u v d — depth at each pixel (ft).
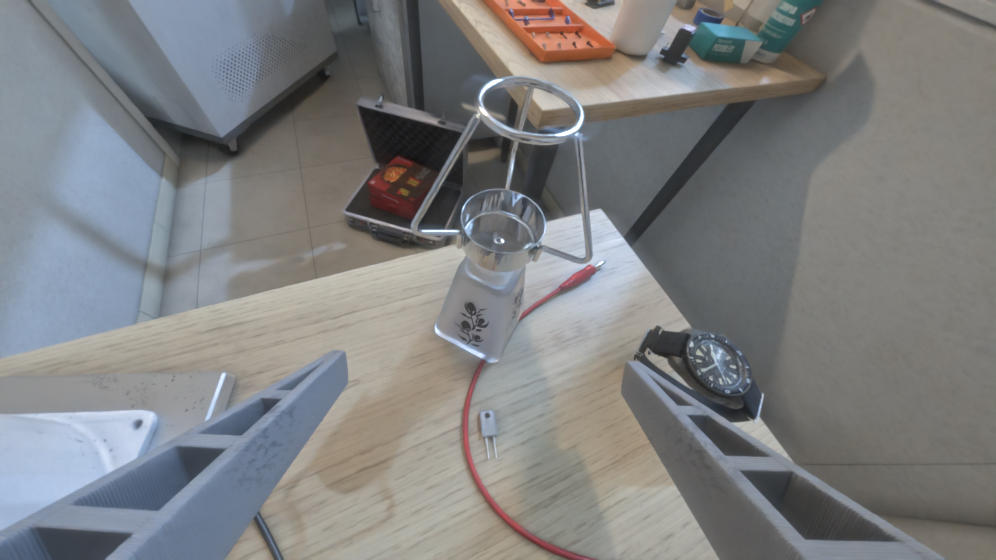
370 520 0.570
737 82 1.567
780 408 2.507
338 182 4.793
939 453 1.744
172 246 3.887
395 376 0.712
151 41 3.393
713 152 2.466
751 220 2.344
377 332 0.762
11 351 2.060
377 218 4.184
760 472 0.178
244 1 4.144
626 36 1.518
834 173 1.853
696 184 2.666
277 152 4.995
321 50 5.707
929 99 1.471
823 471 2.330
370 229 4.333
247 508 0.186
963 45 1.348
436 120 3.737
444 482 0.615
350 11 8.127
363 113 3.930
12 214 2.290
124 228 3.307
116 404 0.581
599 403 0.731
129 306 3.097
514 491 0.620
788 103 1.963
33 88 2.712
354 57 6.872
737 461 0.184
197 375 0.624
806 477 0.172
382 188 3.944
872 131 1.668
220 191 4.440
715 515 0.181
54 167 2.715
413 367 0.727
